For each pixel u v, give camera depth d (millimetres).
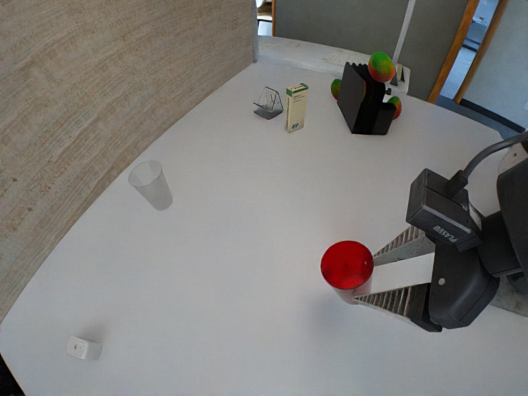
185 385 307
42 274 412
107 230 492
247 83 925
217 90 893
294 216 512
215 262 447
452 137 706
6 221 328
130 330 359
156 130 685
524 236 85
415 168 603
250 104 811
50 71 326
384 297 219
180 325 371
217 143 674
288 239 477
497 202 520
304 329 367
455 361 301
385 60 505
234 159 629
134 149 628
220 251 462
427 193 132
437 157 635
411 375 300
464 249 140
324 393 299
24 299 369
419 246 220
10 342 303
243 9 821
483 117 2205
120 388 293
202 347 348
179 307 391
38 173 378
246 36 931
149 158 644
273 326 371
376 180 575
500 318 331
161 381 308
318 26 1328
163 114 686
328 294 403
